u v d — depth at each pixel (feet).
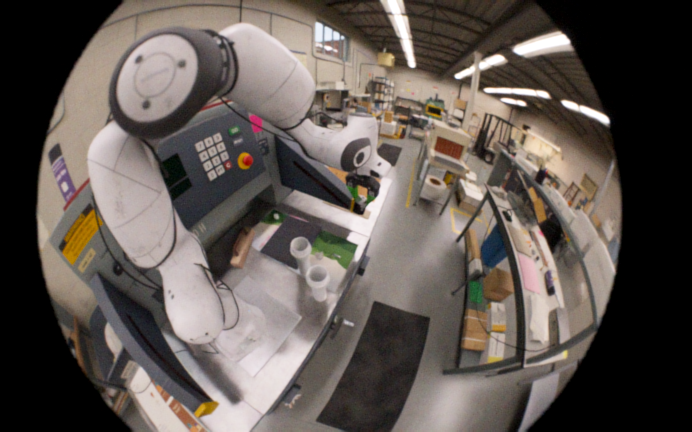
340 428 1.667
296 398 2.335
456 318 3.684
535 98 4.844
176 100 0.225
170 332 1.145
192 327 0.495
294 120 0.771
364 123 1.221
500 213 3.078
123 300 0.611
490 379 1.615
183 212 1.238
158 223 0.440
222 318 0.695
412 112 23.052
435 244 6.027
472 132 19.049
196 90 0.257
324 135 1.295
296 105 0.666
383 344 3.476
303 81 0.605
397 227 6.766
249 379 1.027
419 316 3.969
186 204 1.259
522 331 0.967
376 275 5.159
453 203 8.128
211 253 2.206
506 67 4.512
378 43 12.062
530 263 1.765
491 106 14.568
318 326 1.581
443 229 6.639
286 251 2.276
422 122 21.476
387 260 5.582
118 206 0.253
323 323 1.609
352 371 2.962
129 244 0.322
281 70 0.501
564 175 4.355
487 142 13.663
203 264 0.845
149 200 0.384
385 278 5.062
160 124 0.229
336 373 2.942
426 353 3.080
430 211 7.563
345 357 3.280
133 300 0.800
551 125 5.118
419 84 19.455
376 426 1.624
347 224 2.757
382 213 7.408
